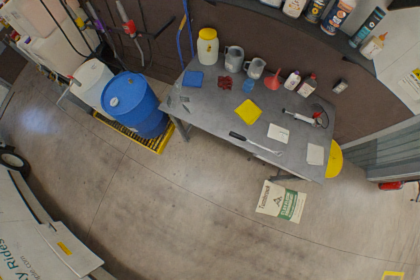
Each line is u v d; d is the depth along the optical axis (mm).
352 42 510
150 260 1452
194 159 1818
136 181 1721
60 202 1568
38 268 539
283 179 1398
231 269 1451
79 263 899
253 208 1666
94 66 1244
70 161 1750
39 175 1651
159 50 1456
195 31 1059
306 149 950
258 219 1629
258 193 1717
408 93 534
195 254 1500
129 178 1728
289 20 540
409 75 457
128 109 1130
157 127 1623
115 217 1580
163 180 1737
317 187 1736
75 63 1299
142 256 1461
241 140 940
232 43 1034
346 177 1772
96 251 1425
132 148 1836
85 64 1280
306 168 913
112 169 1750
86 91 1181
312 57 817
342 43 524
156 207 1644
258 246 1535
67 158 1760
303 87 984
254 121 989
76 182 1671
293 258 1478
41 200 1540
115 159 1788
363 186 1728
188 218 1621
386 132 900
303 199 1654
